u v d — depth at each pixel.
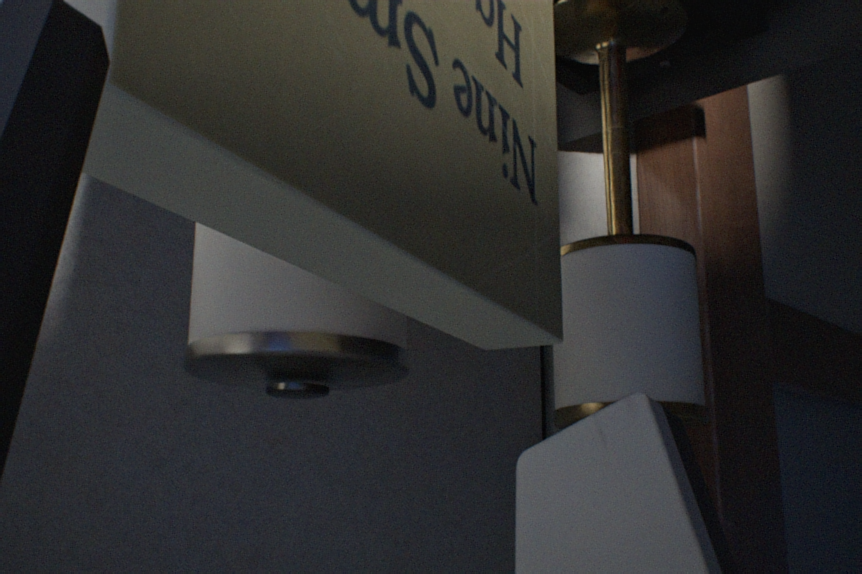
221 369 0.308
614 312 0.453
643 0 0.493
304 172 0.137
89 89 0.070
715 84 0.631
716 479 0.749
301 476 0.518
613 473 0.111
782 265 0.955
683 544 0.100
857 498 1.021
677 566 0.099
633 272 0.456
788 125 1.032
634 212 0.837
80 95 0.068
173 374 0.470
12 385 0.050
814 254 1.026
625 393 0.443
